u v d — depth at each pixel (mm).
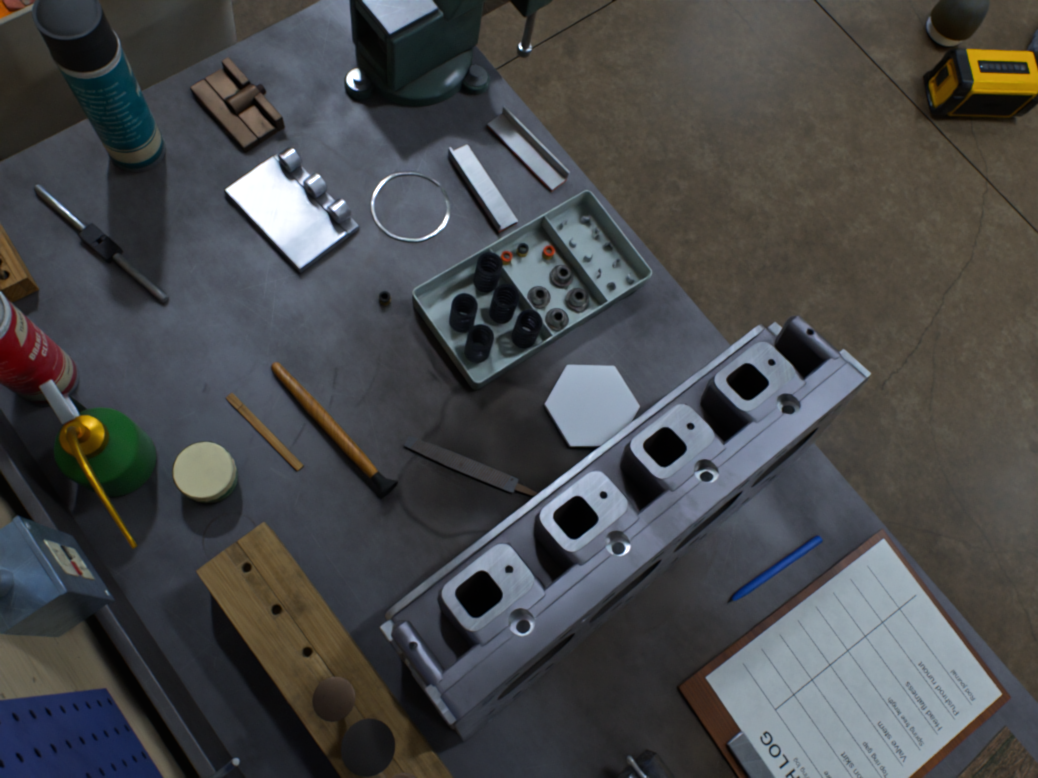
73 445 762
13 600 646
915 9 2474
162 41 1336
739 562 992
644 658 945
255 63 1108
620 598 856
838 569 1000
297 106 1097
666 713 931
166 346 981
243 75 1073
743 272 2142
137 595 898
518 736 904
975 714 970
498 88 1145
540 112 2207
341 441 955
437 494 970
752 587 975
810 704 949
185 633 893
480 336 1009
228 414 967
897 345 2136
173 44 1357
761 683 949
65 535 753
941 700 970
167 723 785
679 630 959
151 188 1037
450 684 715
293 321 1010
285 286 1022
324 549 936
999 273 2239
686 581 977
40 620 673
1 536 659
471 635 733
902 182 2287
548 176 1106
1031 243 2280
